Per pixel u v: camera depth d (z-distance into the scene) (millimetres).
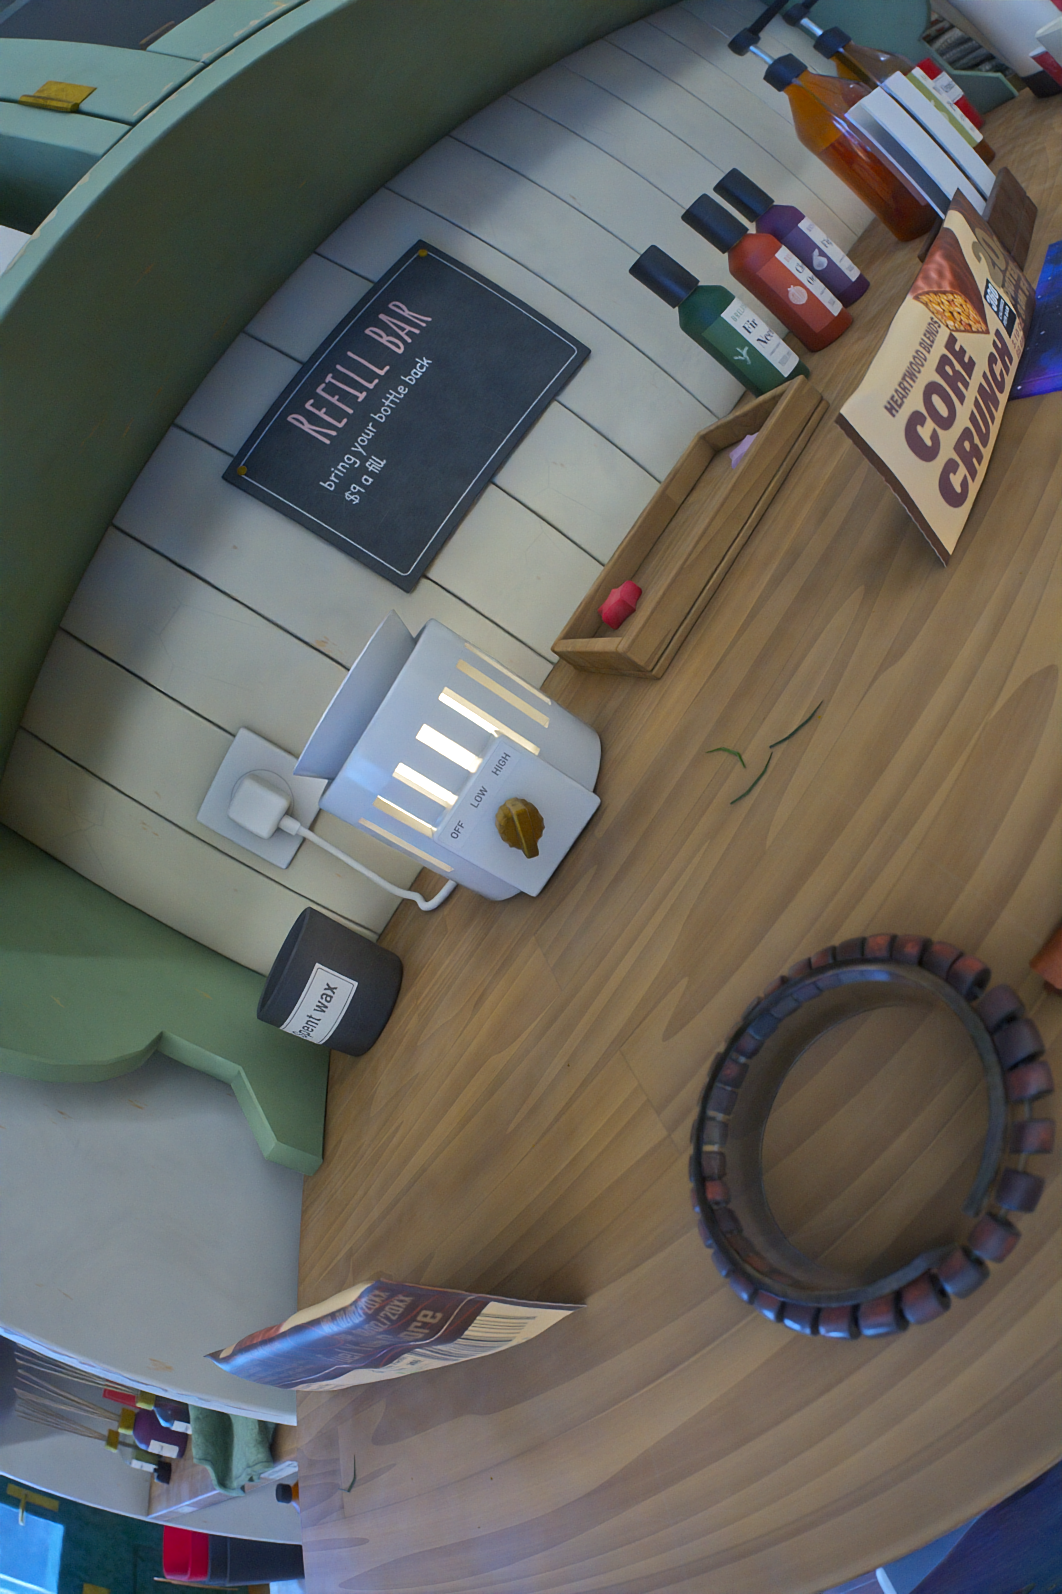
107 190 117
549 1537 73
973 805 109
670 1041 157
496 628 431
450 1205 197
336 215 283
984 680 118
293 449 350
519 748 247
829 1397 63
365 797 254
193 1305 232
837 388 264
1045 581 108
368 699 246
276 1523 423
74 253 132
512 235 330
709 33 250
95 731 379
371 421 356
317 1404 178
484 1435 112
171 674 383
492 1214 175
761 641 220
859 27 198
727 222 257
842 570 192
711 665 245
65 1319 171
